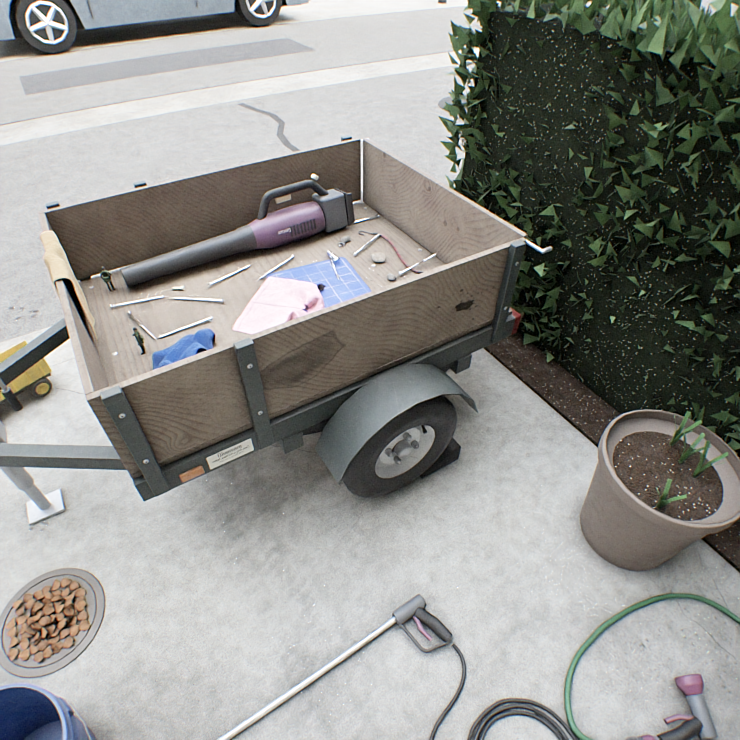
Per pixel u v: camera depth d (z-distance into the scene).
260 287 1.695
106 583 1.415
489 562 1.469
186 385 1.074
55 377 2.014
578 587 1.414
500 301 1.500
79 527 1.540
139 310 1.608
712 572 1.440
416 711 1.196
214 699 1.211
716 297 1.398
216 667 1.263
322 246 1.893
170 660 1.273
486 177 2.017
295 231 1.836
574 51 1.488
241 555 1.482
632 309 1.656
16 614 1.329
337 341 1.246
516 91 1.730
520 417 1.872
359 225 2.011
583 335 1.884
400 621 1.320
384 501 1.616
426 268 1.787
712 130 1.209
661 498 1.224
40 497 1.534
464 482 1.668
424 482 1.668
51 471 1.688
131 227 1.702
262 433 1.271
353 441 1.314
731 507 1.230
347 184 2.063
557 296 1.899
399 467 1.591
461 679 1.239
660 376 1.656
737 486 1.269
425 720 1.182
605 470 1.284
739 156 1.196
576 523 1.559
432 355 1.489
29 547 1.489
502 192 1.960
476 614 1.362
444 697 1.217
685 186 1.359
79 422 1.845
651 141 1.365
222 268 1.784
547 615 1.359
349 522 1.562
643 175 1.363
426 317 1.379
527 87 1.684
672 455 1.354
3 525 1.540
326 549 1.498
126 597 1.388
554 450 1.763
